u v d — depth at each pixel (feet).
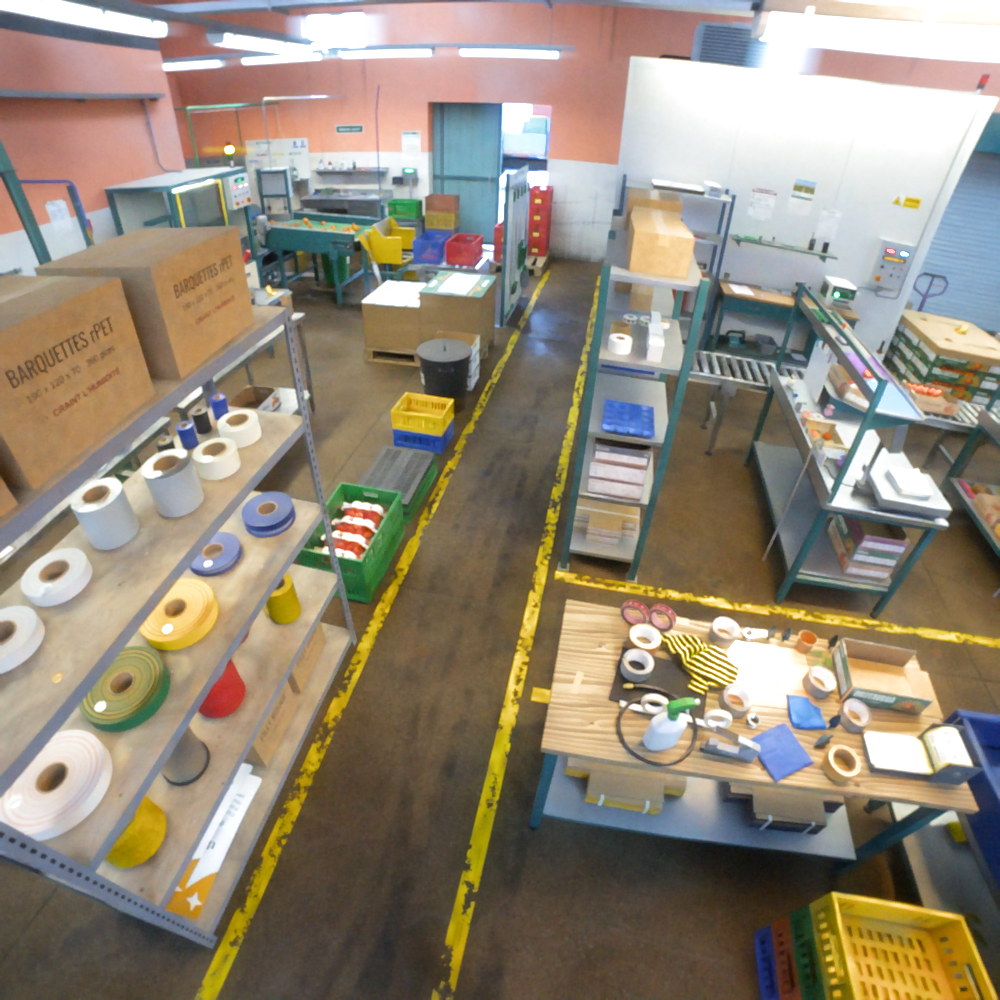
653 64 14.149
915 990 4.267
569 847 6.712
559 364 18.139
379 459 12.551
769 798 6.233
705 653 5.852
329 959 5.498
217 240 4.412
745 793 6.313
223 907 5.628
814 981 4.474
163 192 15.592
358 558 9.761
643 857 6.600
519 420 15.191
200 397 10.033
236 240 4.697
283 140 27.518
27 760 3.079
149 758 4.378
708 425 15.494
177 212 14.854
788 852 6.070
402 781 7.362
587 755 5.053
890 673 5.742
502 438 14.441
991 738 5.590
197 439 5.902
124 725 4.505
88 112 13.994
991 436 11.203
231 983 5.230
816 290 17.066
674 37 21.343
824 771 4.853
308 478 12.788
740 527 12.011
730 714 5.354
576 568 10.867
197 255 4.182
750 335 18.614
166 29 8.688
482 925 5.906
